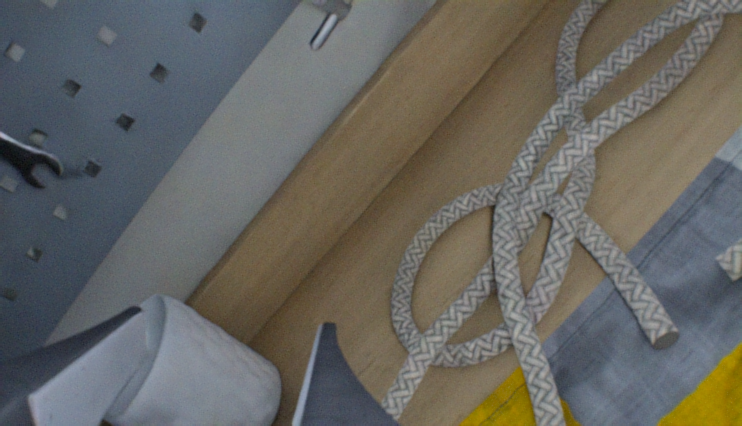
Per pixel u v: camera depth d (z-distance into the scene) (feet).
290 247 1.421
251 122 1.303
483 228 1.114
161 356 1.094
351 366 1.190
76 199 1.197
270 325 1.494
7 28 0.999
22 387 0.341
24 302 1.269
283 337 1.424
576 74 1.132
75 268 1.270
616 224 0.899
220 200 1.371
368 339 1.194
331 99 1.335
